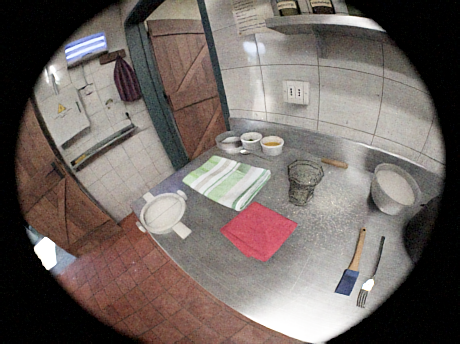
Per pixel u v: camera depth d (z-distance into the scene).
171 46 1.078
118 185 1.342
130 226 1.365
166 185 0.507
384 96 0.242
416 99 0.160
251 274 0.240
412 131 0.218
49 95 0.507
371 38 0.142
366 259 0.188
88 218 1.001
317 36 0.226
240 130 0.684
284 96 0.438
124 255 1.060
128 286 0.786
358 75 0.265
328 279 0.189
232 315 0.616
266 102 0.539
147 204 0.422
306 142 0.507
